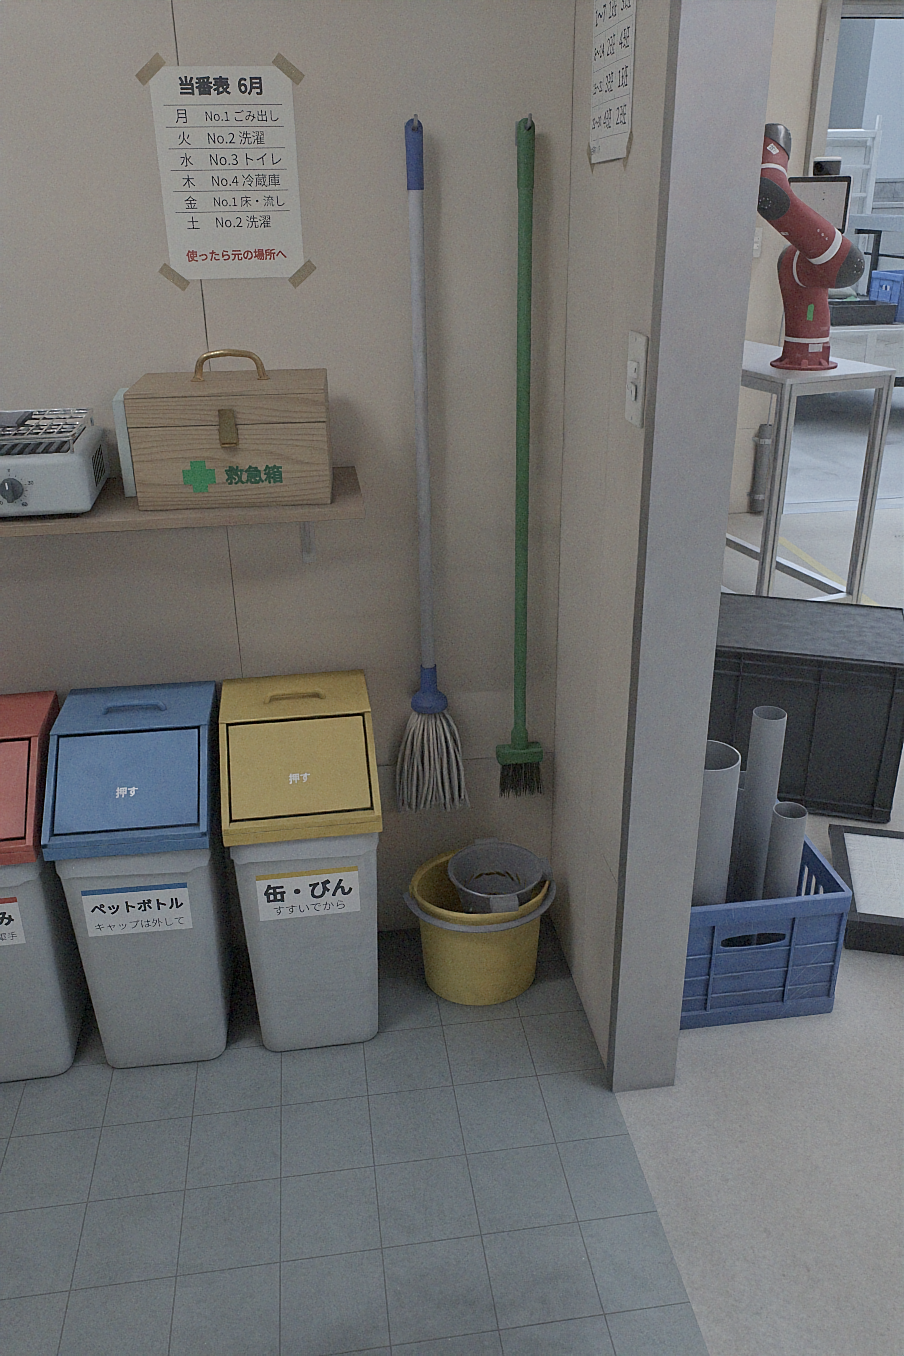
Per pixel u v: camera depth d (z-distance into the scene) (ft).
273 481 5.343
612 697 5.598
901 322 21.341
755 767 6.512
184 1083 6.263
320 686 6.394
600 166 5.142
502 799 7.213
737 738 8.775
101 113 5.271
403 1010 6.793
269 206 5.541
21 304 5.569
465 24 5.334
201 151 5.396
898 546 15.223
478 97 5.474
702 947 6.398
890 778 8.527
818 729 8.539
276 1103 6.117
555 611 6.704
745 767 8.858
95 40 5.145
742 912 6.293
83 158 5.339
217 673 6.556
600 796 5.991
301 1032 6.426
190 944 6.024
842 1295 5.021
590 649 5.981
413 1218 5.424
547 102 5.528
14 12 5.055
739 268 4.364
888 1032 6.563
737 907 6.276
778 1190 5.547
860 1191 5.535
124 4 5.103
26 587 6.176
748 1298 5.013
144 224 5.497
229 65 5.264
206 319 5.724
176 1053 6.361
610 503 5.379
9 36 5.091
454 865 6.840
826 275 10.335
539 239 5.795
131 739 5.916
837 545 15.302
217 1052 6.419
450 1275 5.138
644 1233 5.329
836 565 14.510
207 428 5.210
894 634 8.691
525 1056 6.421
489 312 5.913
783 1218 5.397
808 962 6.565
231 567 6.299
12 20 5.067
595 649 5.873
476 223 5.717
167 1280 5.134
